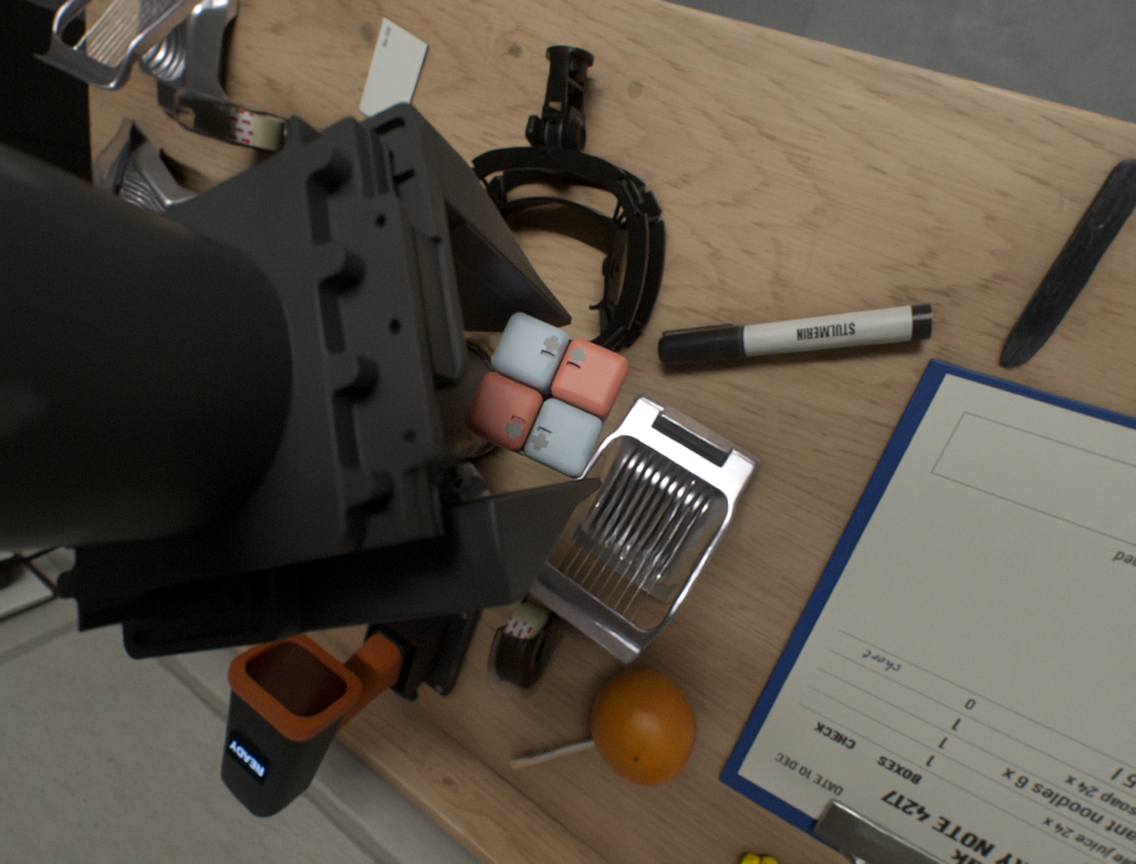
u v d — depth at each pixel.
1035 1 0.851
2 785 0.396
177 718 0.472
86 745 0.434
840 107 0.264
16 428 0.062
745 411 0.321
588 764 0.450
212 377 0.082
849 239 0.276
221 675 0.517
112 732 0.447
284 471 0.095
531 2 0.314
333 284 0.097
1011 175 0.243
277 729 0.313
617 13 0.296
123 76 0.369
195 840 0.405
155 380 0.074
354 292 0.099
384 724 0.507
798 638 0.339
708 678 0.379
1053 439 0.257
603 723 0.355
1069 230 0.240
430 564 0.111
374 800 0.468
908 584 0.302
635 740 0.341
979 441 0.270
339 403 0.094
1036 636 0.281
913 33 0.922
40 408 0.063
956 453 0.276
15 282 0.060
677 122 0.297
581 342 0.162
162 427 0.077
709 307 0.315
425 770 0.483
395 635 0.437
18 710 0.439
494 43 0.329
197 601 0.123
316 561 0.121
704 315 0.317
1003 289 0.255
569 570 0.407
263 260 0.100
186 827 0.410
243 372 0.086
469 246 0.131
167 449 0.078
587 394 0.161
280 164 0.100
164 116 0.471
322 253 0.095
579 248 0.339
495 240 0.136
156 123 0.477
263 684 0.325
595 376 0.161
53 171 0.073
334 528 0.090
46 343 0.063
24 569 0.529
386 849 0.440
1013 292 0.254
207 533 0.100
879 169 0.264
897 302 0.274
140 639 0.131
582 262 0.341
